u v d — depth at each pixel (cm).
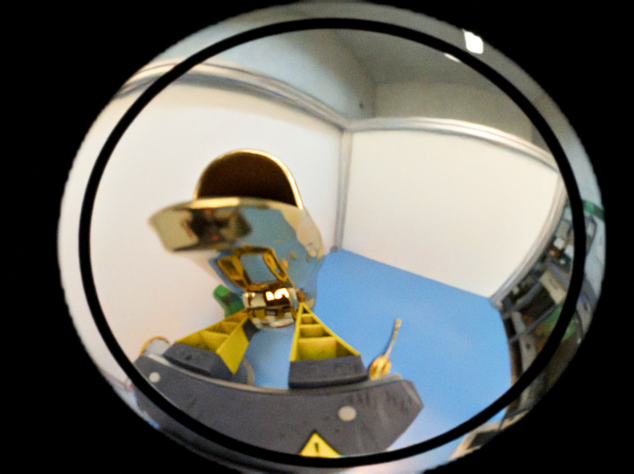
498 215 31.1
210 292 27.5
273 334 33.2
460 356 23.2
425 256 55.8
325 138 41.8
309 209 51.1
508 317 73.6
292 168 36.9
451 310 40.1
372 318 40.3
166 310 17.3
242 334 6.8
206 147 16.7
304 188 44.6
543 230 18.5
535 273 60.9
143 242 12.7
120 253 8.6
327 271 62.6
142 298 12.5
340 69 86.9
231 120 17.3
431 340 30.6
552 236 45.7
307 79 73.0
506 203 27.5
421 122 30.6
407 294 49.8
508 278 33.5
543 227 18.3
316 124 35.4
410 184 46.7
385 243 65.1
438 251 51.3
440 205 43.6
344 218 70.9
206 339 5.4
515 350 40.3
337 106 123.8
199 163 17.2
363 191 59.2
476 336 27.5
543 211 17.3
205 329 5.7
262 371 22.5
